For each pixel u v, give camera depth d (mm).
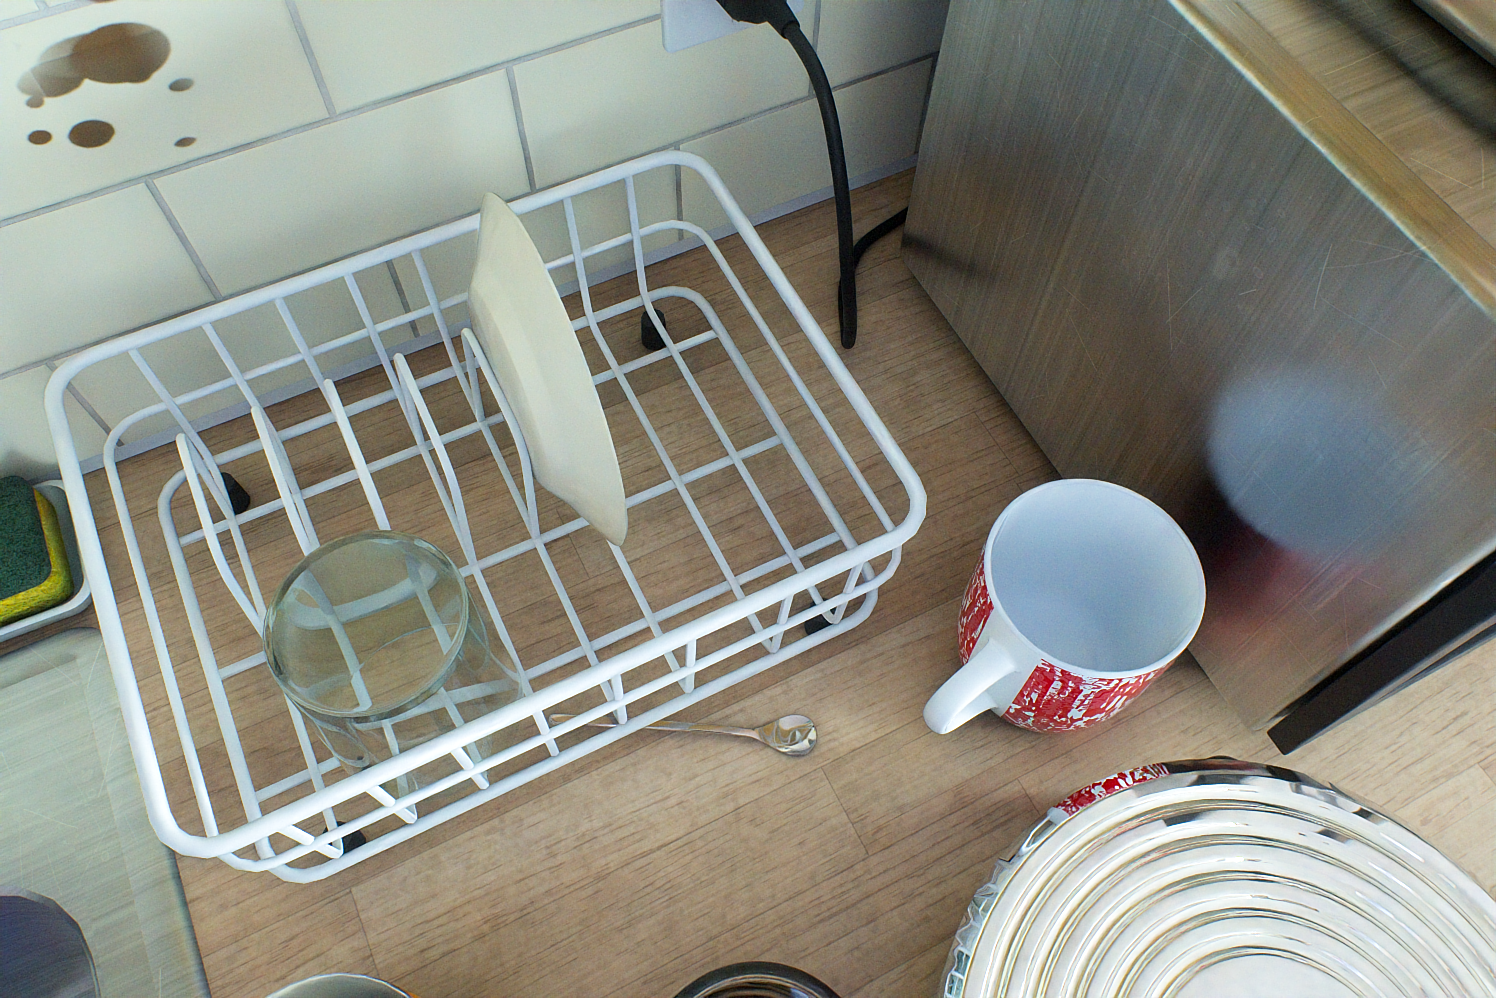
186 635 514
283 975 446
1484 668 518
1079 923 398
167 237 471
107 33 392
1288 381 378
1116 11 383
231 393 560
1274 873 410
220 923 455
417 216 524
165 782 482
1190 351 418
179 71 416
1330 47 347
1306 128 332
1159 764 433
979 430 575
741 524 546
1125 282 437
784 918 460
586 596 527
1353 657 408
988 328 549
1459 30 343
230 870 465
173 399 494
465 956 451
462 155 507
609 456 408
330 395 460
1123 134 405
